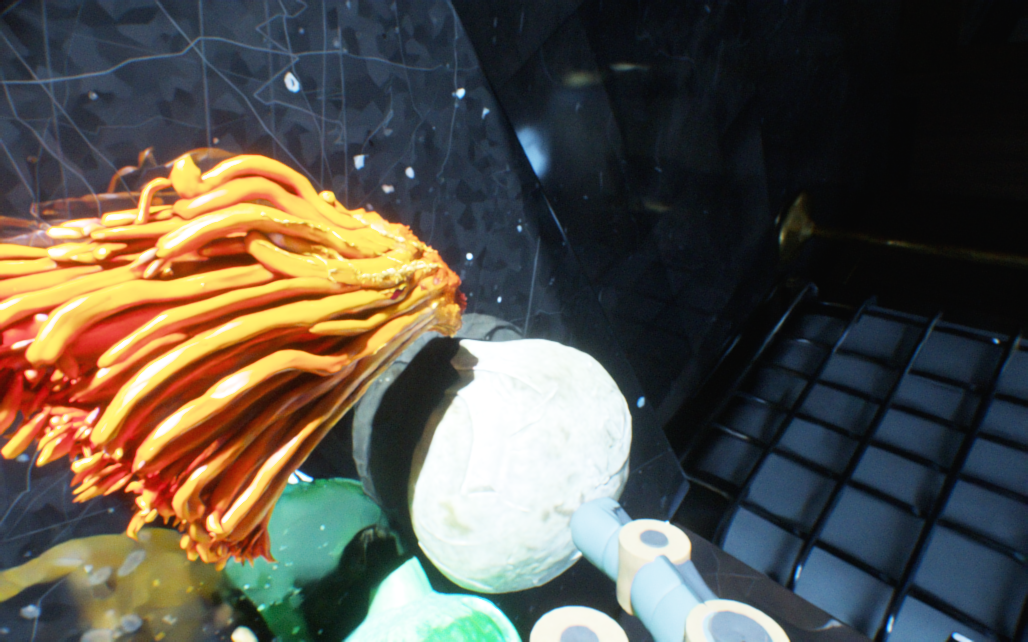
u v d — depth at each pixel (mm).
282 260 97
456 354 162
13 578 104
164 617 127
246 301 91
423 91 133
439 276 127
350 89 120
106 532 113
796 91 1788
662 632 100
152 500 88
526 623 247
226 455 94
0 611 104
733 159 1628
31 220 90
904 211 2436
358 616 171
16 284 75
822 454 1629
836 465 1591
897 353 1789
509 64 957
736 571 304
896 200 2489
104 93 92
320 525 150
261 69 107
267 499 105
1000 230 2183
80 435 82
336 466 148
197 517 94
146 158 99
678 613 99
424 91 133
